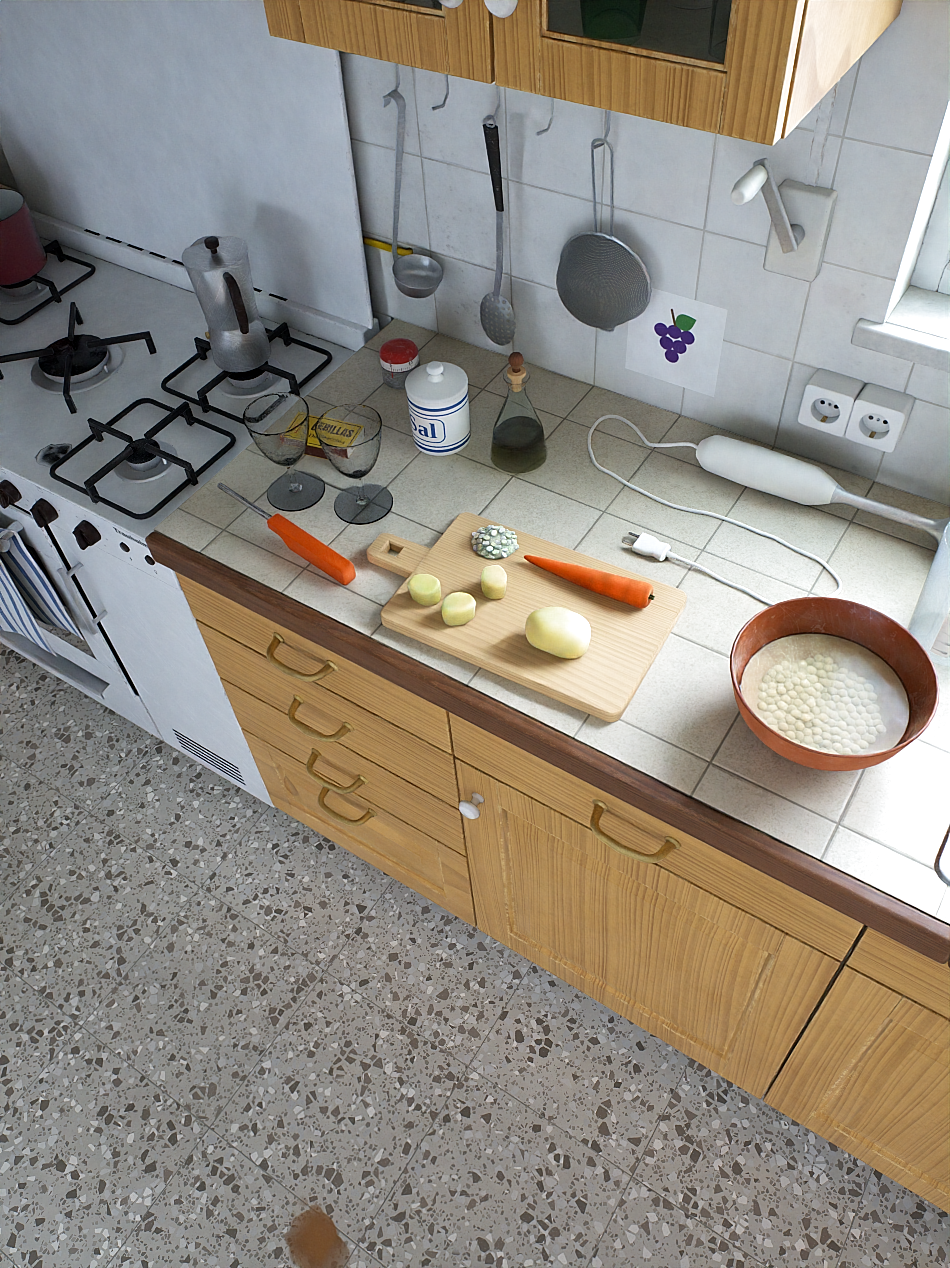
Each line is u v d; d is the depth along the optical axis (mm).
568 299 1403
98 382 1746
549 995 1892
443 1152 1733
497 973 1924
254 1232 1673
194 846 2133
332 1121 1775
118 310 1891
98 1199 1718
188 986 1943
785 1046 1456
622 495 1437
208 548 1418
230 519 1453
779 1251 1614
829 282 1262
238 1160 1744
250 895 2055
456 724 1339
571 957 1702
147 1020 1906
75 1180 1739
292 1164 1735
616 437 1517
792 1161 1693
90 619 1813
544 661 1235
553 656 1239
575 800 1297
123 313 1883
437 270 1578
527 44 920
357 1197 1697
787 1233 1629
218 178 1690
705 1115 1746
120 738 2320
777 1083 1569
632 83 891
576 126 1309
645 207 1333
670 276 1384
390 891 2043
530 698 1223
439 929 1986
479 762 1379
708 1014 1538
